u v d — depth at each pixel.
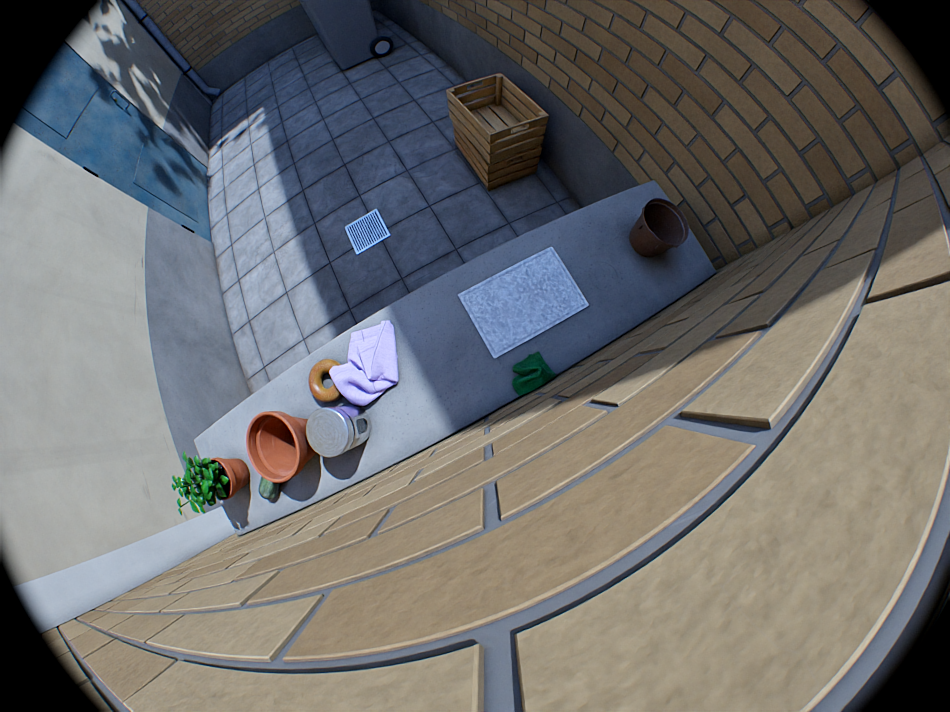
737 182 0.576
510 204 1.430
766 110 0.353
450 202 1.432
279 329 1.374
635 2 0.392
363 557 0.171
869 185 0.206
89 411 0.390
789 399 0.081
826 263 0.159
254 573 0.213
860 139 0.168
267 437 0.574
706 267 0.696
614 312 0.683
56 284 0.291
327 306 1.383
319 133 1.501
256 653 0.072
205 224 1.383
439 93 1.522
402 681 0.053
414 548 0.156
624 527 0.088
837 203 0.315
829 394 0.062
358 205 1.436
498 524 0.147
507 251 0.698
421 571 0.124
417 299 0.687
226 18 0.877
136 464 0.519
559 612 0.067
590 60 0.714
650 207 0.619
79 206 0.363
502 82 1.102
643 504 0.094
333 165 1.468
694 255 0.699
